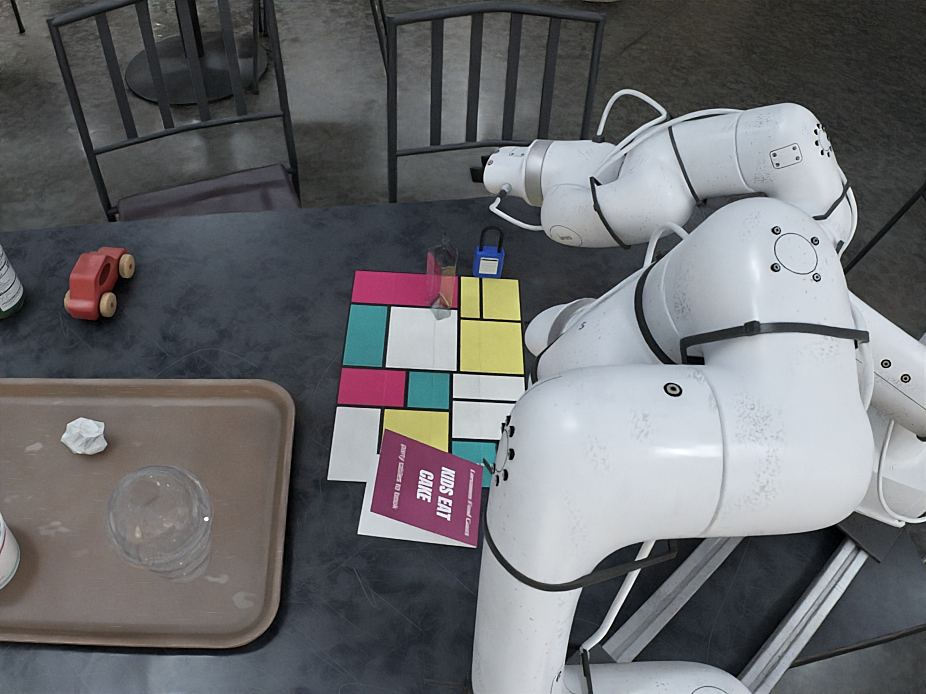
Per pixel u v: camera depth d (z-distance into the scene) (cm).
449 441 84.4
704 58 301.8
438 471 78.5
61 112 242.4
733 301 31.7
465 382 90.0
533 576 29.9
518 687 32.6
